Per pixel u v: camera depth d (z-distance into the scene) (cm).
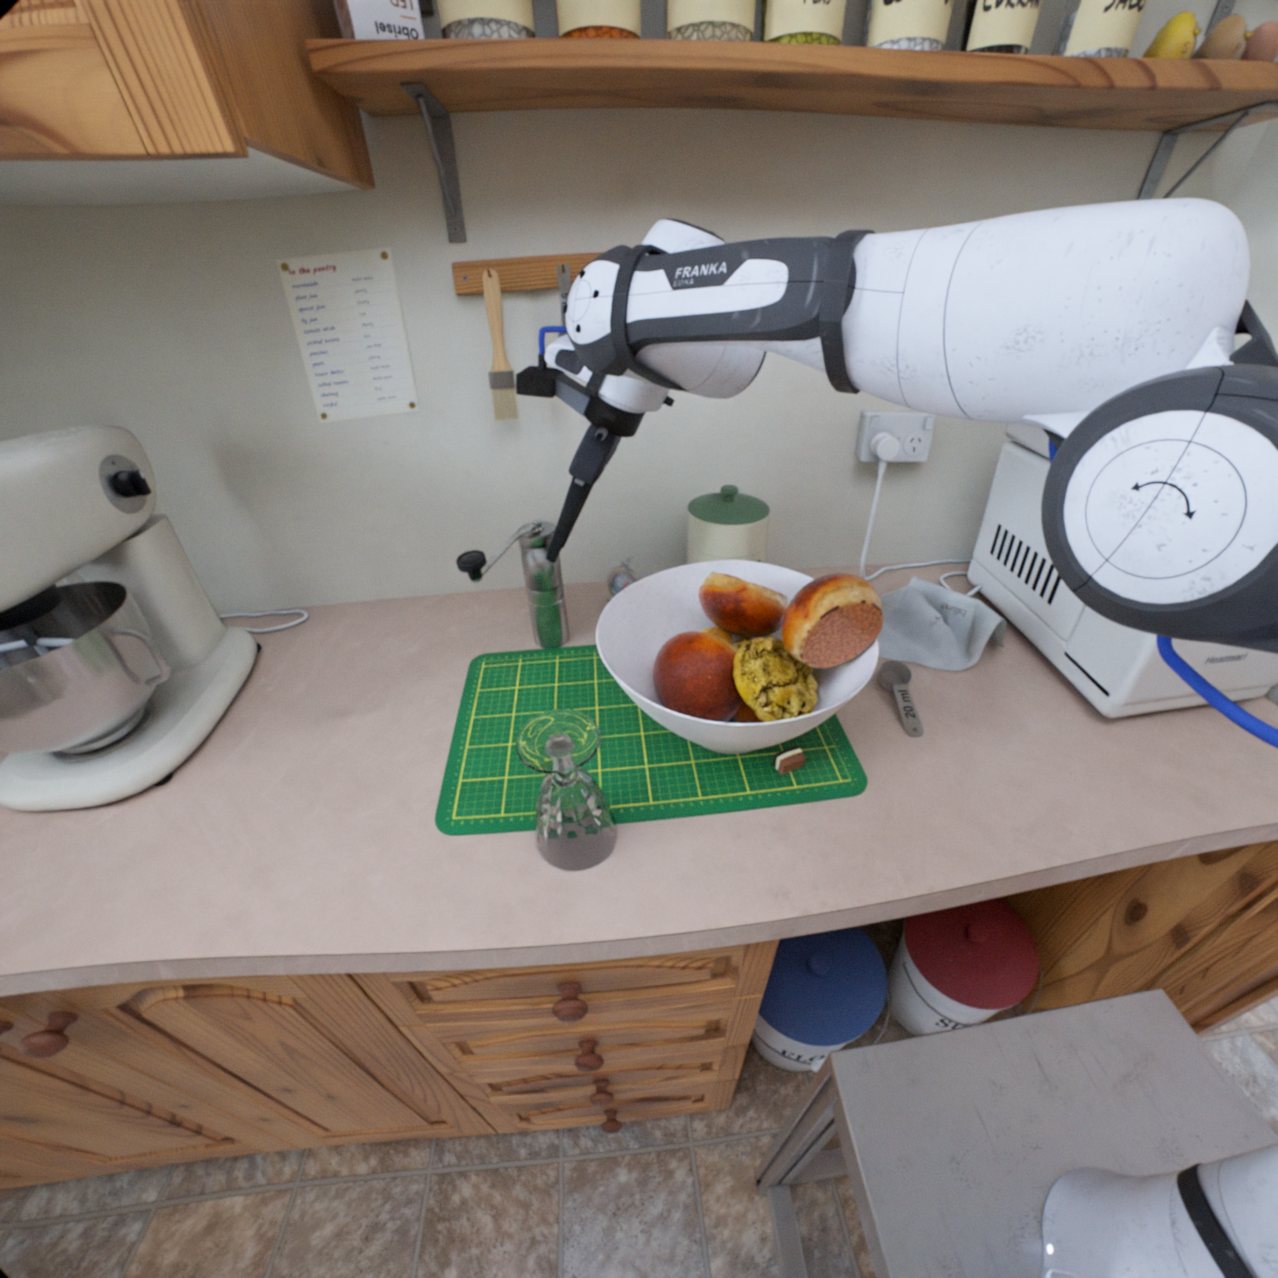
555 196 62.5
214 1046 58.8
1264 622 16.9
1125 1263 32.8
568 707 69.3
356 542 85.3
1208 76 50.1
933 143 62.4
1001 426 85.6
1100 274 21.5
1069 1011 52.4
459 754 63.0
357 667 76.6
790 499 89.8
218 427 72.2
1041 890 110.1
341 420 74.5
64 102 32.6
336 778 60.2
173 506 77.5
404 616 87.1
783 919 47.2
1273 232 64.8
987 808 55.5
